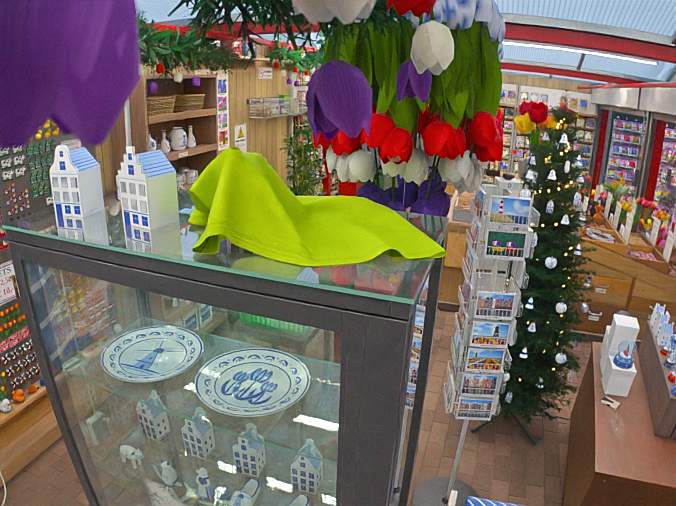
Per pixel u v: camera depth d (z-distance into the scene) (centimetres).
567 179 229.9
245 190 66.9
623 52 203.9
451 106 80.4
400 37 77.4
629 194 771.1
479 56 81.6
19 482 213.3
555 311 247.6
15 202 209.6
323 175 613.5
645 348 231.0
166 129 320.8
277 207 66.3
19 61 7.2
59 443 248.8
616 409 198.7
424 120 111.0
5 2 6.7
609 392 210.1
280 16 28.1
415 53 42.7
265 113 427.9
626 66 451.4
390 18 60.6
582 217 229.6
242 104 419.3
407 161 83.7
